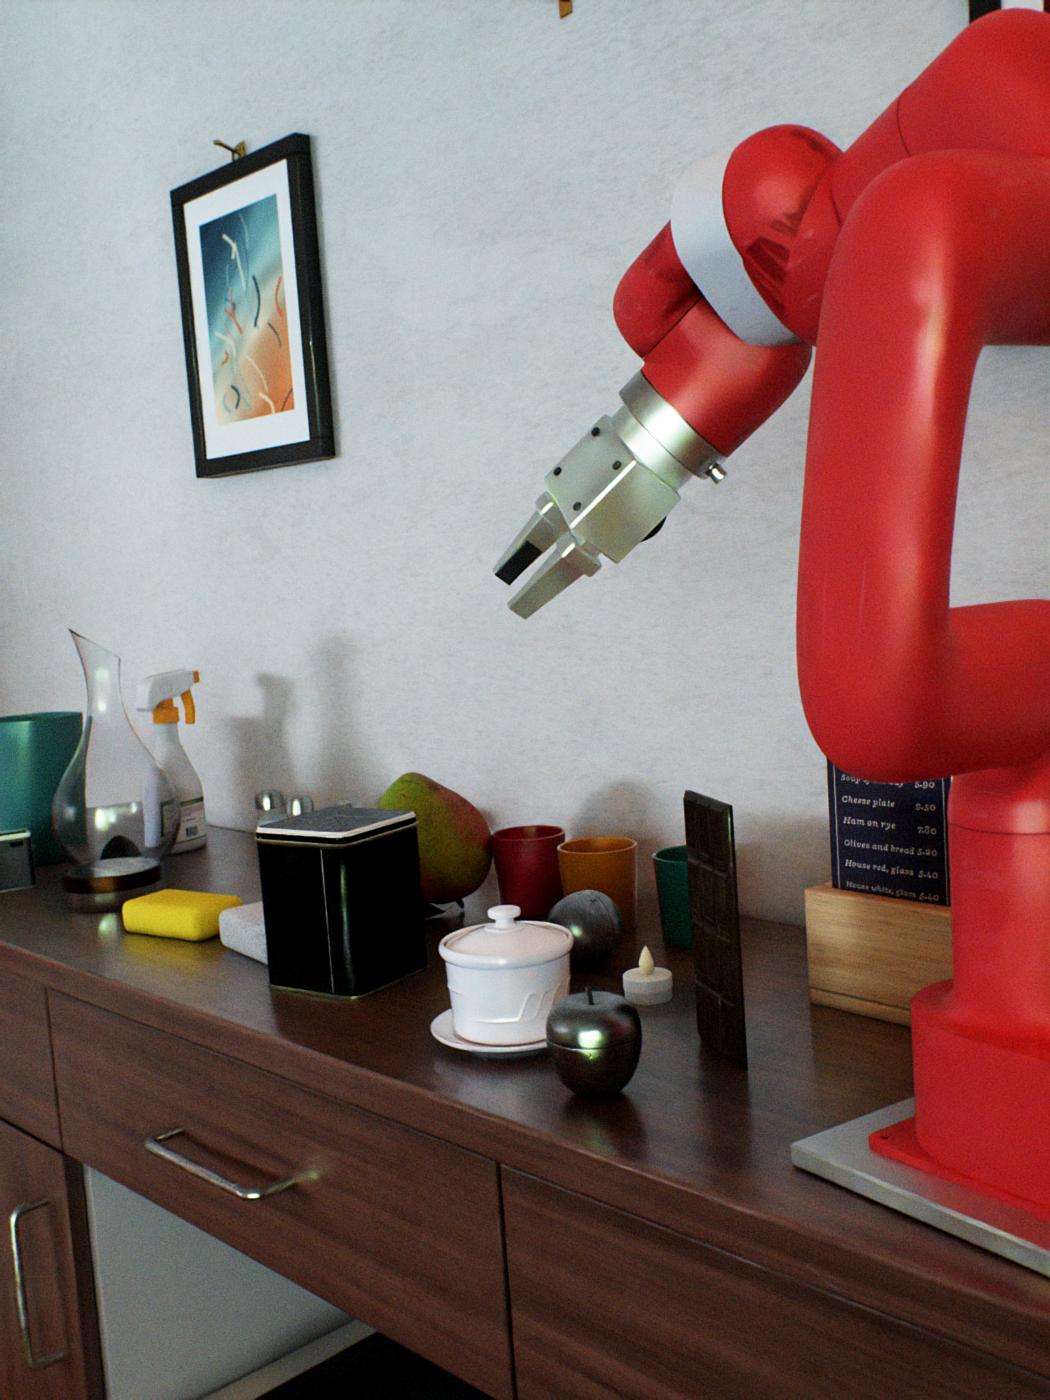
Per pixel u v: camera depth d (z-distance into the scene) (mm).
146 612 2049
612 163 1313
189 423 1900
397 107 1519
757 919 1298
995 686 648
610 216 1323
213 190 1757
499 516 1482
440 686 1586
